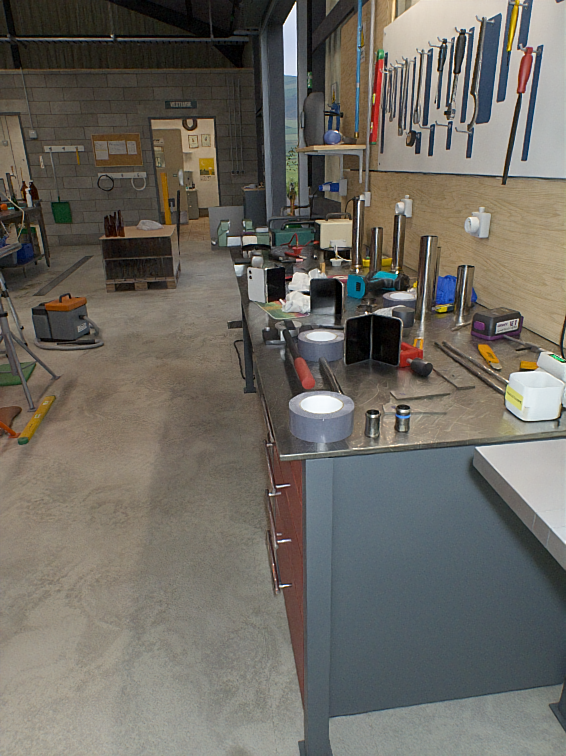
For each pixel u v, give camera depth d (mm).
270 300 1861
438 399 1091
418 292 1601
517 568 1182
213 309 5308
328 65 4201
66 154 9243
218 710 1417
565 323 1154
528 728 1354
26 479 2490
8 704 1447
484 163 1650
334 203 4005
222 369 3759
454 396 1103
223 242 2803
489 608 1219
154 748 1329
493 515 1114
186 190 13518
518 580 1197
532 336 1456
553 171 1322
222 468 2540
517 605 1227
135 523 2165
